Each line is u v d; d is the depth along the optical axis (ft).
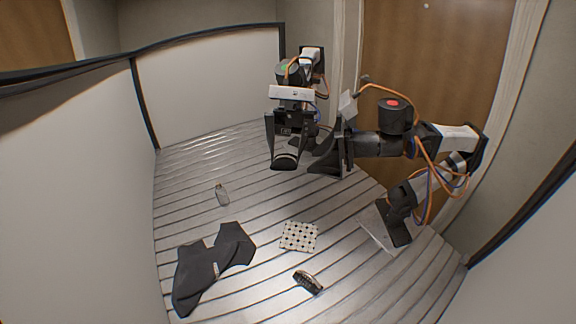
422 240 1.585
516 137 1.022
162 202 2.036
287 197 2.200
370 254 1.560
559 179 0.371
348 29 2.954
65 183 0.483
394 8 2.263
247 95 3.508
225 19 4.048
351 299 1.213
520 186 1.020
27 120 0.255
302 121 1.413
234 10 4.009
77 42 1.057
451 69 1.919
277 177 2.476
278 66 1.372
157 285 1.114
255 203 2.122
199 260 1.414
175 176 2.462
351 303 1.182
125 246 0.947
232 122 3.634
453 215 2.020
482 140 1.033
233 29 2.600
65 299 0.222
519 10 0.531
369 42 3.100
